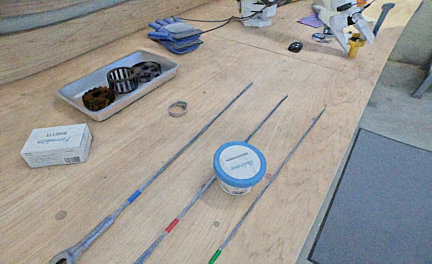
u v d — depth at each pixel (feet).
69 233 1.060
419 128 5.963
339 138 1.476
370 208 4.403
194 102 1.744
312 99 1.764
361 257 3.810
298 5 3.343
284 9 3.216
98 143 1.453
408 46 8.026
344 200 4.523
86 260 0.980
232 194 1.183
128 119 1.611
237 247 1.016
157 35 2.291
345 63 2.152
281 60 2.192
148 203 1.165
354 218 4.265
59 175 1.284
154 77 1.931
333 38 2.542
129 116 1.633
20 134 1.511
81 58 2.237
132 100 1.709
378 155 5.314
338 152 1.395
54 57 2.115
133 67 1.975
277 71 2.053
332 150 1.406
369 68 2.088
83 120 1.605
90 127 1.555
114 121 1.597
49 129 1.369
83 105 1.717
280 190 1.214
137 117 1.625
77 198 1.185
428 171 5.020
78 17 2.158
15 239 1.051
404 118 6.236
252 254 0.996
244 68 2.092
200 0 3.315
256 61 2.181
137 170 1.307
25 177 1.276
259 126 1.533
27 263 0.984
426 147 5.514
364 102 1.737
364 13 3.089
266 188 1.209
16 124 1.579
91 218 1.110
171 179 1.264
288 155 1.380
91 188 1.226
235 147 1.203
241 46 2.404
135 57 2.100
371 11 3.132
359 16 2.058
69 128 1.375
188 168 1.314
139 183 1.247
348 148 5.491
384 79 7.594
